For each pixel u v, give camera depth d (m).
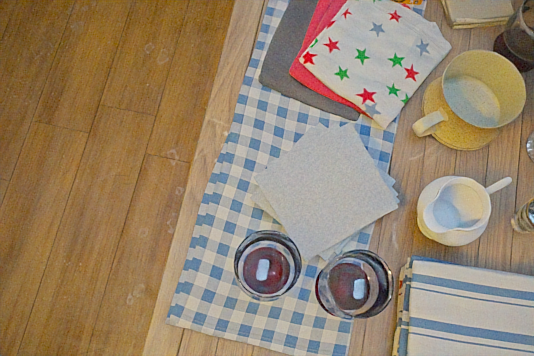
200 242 0.727
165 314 0.702
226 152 0.764
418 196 0.769
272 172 0.716
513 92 0.756
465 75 0.810
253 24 0.827
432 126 0.773
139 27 1.815
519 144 0.799
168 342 0.693
